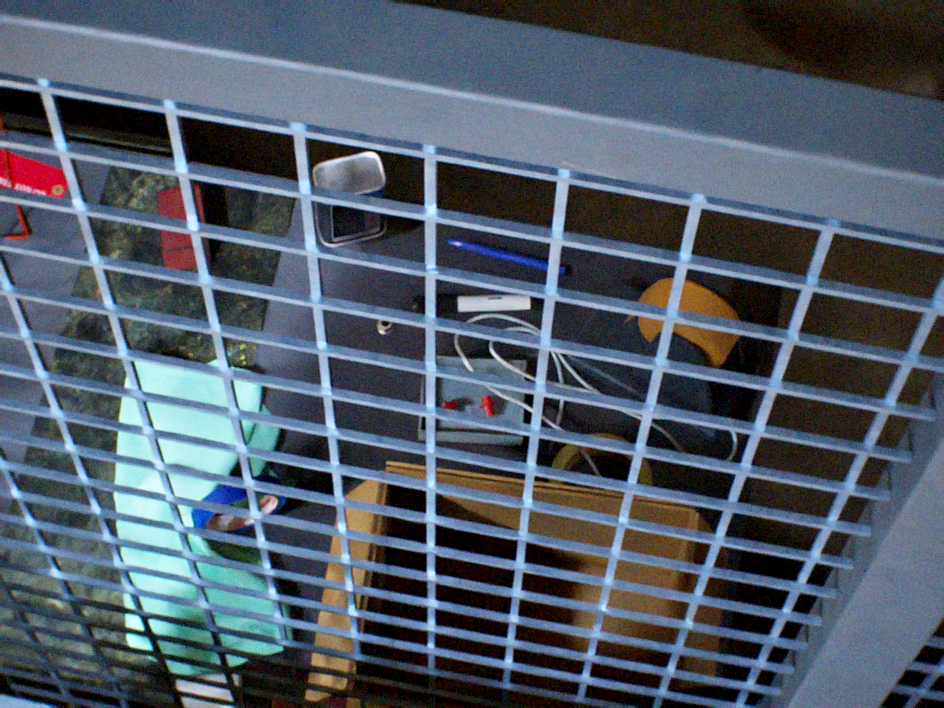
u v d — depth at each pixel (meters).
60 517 2.311
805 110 0.742
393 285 2.432
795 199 0.761
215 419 2.339
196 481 2.294
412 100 0.751
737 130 0.738
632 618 1.260
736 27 3.637
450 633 1.357
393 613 2.274
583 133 0.749
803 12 3.652
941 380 0.933
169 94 0.779
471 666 2.252
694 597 1.212
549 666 2.254
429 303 0.937
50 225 2.455
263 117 0.815
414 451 1.086
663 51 0.750
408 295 2.427
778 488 3.304
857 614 1.117
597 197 3.500
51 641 2.254
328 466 1.133
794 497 3.299
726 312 2.246
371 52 0.748
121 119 3.543
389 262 0.903
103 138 2.566
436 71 0.745
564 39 0.751
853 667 1.199
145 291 2.420
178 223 0.908
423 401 2.362
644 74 0.746
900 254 3.470
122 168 2.483
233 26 0.751
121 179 2.477
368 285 2.431
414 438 2.358
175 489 2.289
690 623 1.258
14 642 1.605
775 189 0.758
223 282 0.953
